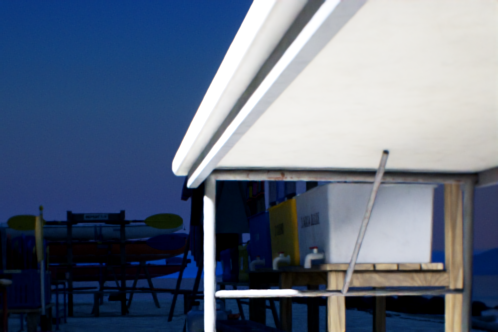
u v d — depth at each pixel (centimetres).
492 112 120.4
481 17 74.7
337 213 290.6
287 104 116.6
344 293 189.7
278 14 75.3
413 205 293.8
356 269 287.6
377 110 120.5
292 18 76.4
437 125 132.1
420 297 2092.2
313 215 313.5
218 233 754.6
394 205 293.0
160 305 1393.8
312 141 149.3
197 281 676.9
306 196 322.8
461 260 293.8
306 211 324.4
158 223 1038.6
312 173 185.8
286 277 375.6
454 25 77.6
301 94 110.0
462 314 194.6
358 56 90.1
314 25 69.0
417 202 293.9
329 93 109.3
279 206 376.2
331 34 69.9
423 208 294.4
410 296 2095.7
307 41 72.2
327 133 140.8
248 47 88.0
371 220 292.3
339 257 291.9
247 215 675.9
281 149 158.8
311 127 135.0
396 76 99.2
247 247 510.8
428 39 82.8
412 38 82.6
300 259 340.2
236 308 1224.9
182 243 1043.1
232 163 178.3
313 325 487.9
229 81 103.6
